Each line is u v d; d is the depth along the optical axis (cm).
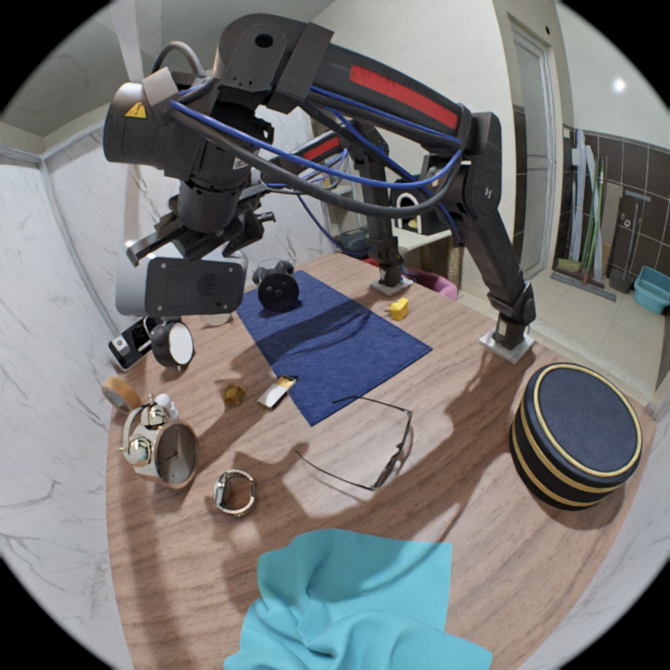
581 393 27.9
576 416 25.7
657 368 99.1
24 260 33.8
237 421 48.5
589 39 72.3
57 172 45.9
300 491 35.8
